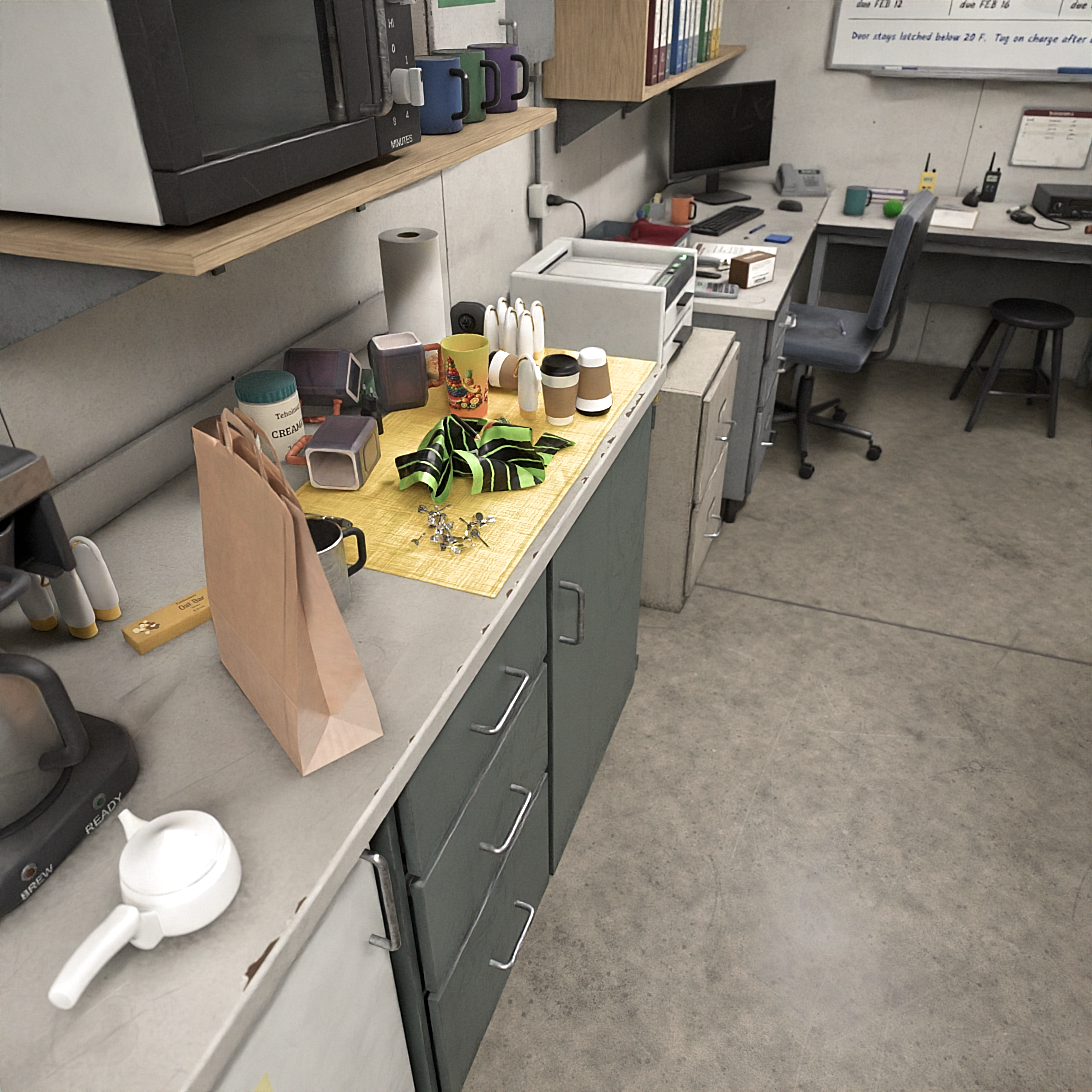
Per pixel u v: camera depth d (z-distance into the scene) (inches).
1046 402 145.09
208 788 32.67
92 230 32.83
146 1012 25.72
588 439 55.92
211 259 30.97
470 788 45.36
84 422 46.52
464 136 49.59
